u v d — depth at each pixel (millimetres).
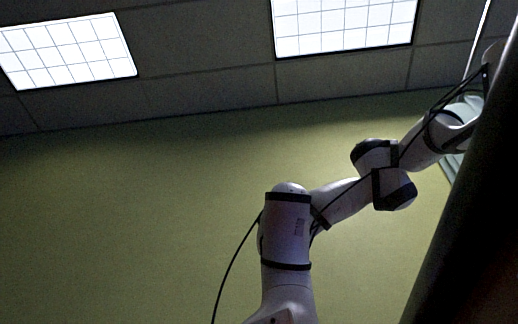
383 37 2948
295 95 3187
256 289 1896
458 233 347
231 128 3076
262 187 2481
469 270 380
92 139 3211
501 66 255
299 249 735
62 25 2811
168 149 2953
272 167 2628
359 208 926
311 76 3057
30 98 3137
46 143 3255
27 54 2972
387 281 1839
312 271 1938
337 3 2748
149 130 3209
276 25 2858
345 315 1731
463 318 435
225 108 3267
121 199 2558
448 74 3072
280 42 2939
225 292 1903
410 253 1947
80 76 3128
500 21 2756
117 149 3043
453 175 2271
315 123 2984
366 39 2957
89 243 2276
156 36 2776
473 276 390
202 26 2731
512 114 249
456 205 341
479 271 383
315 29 2842
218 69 2996
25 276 2136
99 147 3099
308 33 2814
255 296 1865
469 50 2920
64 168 2926
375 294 1794
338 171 2512
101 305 1928
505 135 260
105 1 2582
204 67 2974
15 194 2744
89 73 3110
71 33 2858
